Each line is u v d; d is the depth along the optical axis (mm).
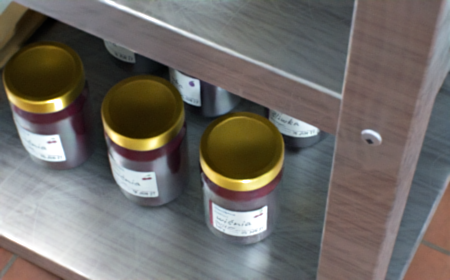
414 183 835
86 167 851
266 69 430
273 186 745
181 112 754
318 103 430
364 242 504
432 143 859
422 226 811
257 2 450
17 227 818
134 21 453
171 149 766
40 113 780
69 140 813
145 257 799
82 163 850
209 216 790
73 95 775
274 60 430
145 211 824
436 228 944
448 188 970
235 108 885
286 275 787
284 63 429
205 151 732
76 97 781
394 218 493
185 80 837
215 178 726
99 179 844
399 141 418
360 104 411
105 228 816
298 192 832
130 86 771
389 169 439
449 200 962
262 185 729
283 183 838
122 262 797
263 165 725
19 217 824
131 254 801
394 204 463
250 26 442
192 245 805
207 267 793
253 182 720
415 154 459
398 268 789
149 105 761
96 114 884
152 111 757
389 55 377
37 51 794
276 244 804
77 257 800
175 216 821
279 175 749
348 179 463
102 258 799
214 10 448
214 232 804
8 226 819
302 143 851
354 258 523
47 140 804
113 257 800
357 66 392
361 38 377
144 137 741
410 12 352
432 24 351
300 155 854
